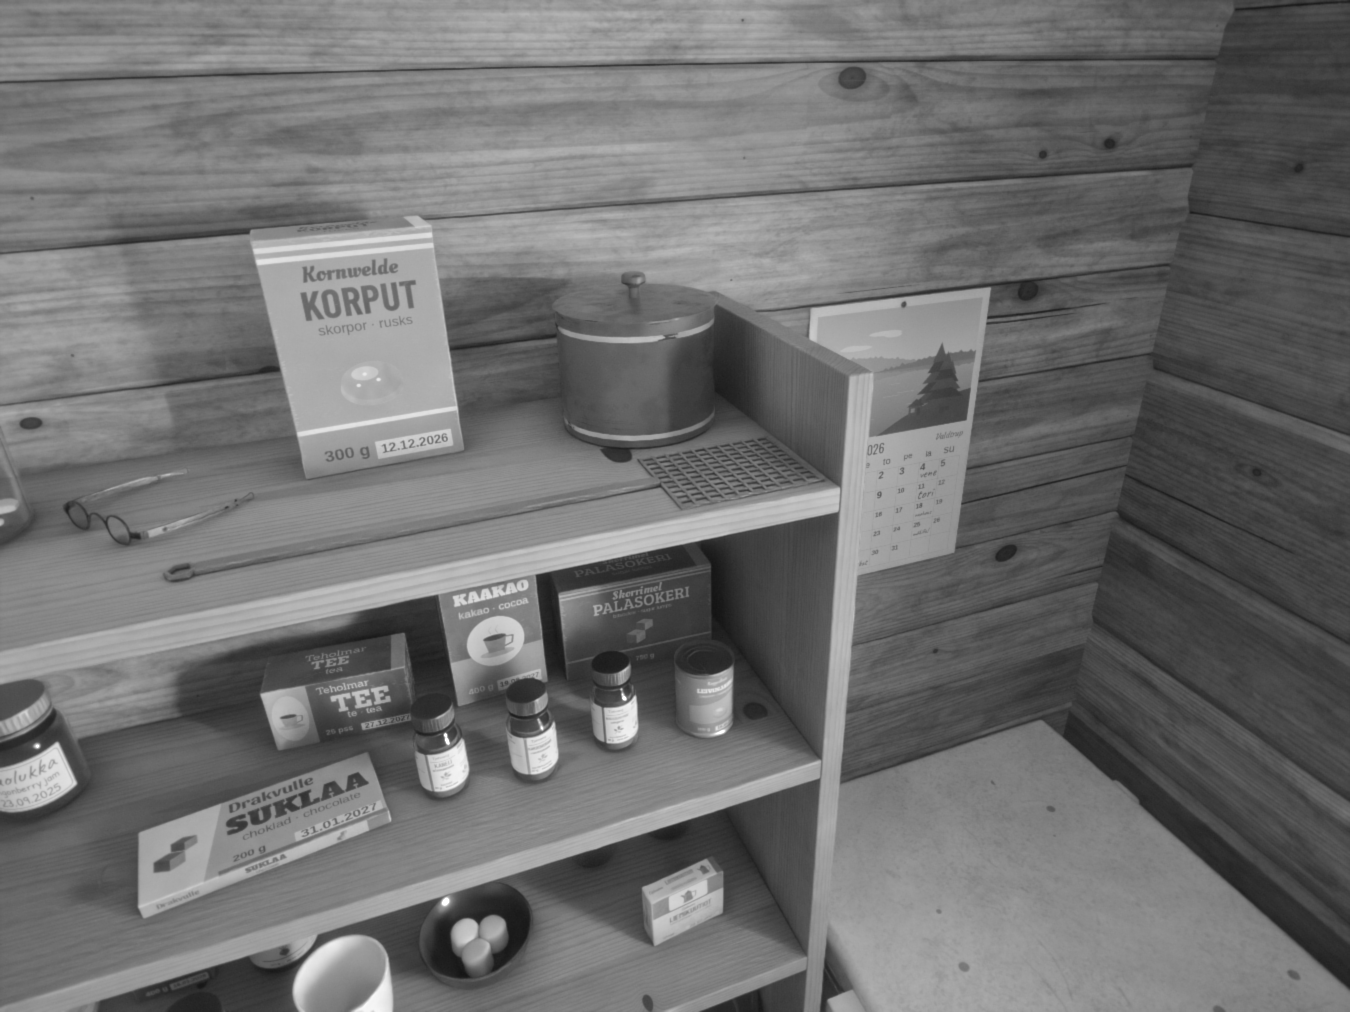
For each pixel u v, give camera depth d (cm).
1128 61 96.1
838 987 103.7
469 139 74.9
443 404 72.6
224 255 71.7
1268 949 101.1
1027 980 98.6
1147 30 95.0
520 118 75.7
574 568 90.3
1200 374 110.2
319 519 63.8
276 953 89.5
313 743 82.9
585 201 80.7
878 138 88.8
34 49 61.7
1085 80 94.8
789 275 91.6
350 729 83.5
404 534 61.1
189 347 73.7
